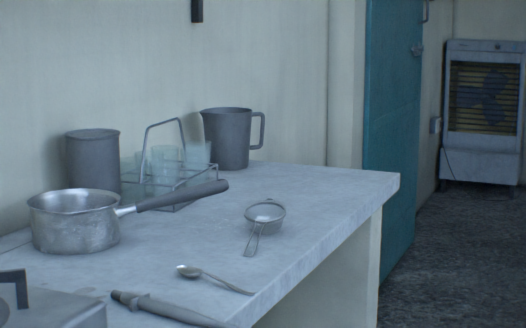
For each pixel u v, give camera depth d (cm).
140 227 129.1
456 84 532.6
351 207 142.6
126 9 152.2
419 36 370.7
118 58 151.3
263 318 184.4
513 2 517.0
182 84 176.9
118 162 133.8
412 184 383.6
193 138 184.4
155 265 109.7
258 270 107.8
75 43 137.7
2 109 121.1
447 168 508.5
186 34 176.4
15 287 82.9
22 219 128.2
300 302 179.3
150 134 165.6
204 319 87.4
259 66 218.0
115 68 150.6
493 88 494.2
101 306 79.3
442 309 310.3
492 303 315.6
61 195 125.3
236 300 96.5
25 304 76.7
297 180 165.3
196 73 182.8
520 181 539.8
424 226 432.9
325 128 279.7
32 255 113.5
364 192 154.4
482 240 405.2
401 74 338.9
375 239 173.4
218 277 104.9
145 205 119.1
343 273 173.3
